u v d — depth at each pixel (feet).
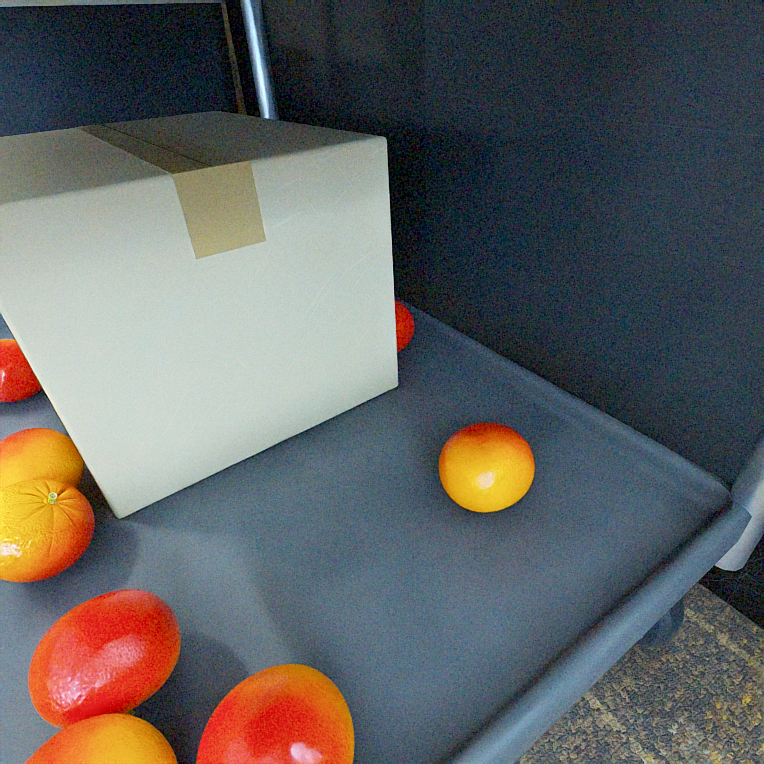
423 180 1.997
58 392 0.959
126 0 1.958
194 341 1.080
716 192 1.144
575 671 0.783
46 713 0.700
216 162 0.982
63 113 2.018
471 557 1.032
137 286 0.960
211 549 1.085
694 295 1.271
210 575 1.031
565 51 1.318
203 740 0.650
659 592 0.884
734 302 1.198
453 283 2.079
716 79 1.065
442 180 1.903
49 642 0.724
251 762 0.596
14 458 1.098
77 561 1.079
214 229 0.999
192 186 0.939
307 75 2.439
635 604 0.868
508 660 0.859
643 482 1.176
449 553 1.043
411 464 1.269
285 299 1.170
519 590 0.965
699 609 1.478
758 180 1.069
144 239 0.930
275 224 1.073
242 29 2.843
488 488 1.013
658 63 1.146
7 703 0.846
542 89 1.414
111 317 0.956
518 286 1.774
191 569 1.046
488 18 1.476
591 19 1.233
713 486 1.091
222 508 1.181
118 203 0.879
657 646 1.397
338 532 1.104
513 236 1.708
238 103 3.025
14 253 0.822
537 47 1.380
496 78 1.530
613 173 1.331
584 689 0.821
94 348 0.963
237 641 0.913
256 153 1.048
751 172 1.074
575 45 1.290
